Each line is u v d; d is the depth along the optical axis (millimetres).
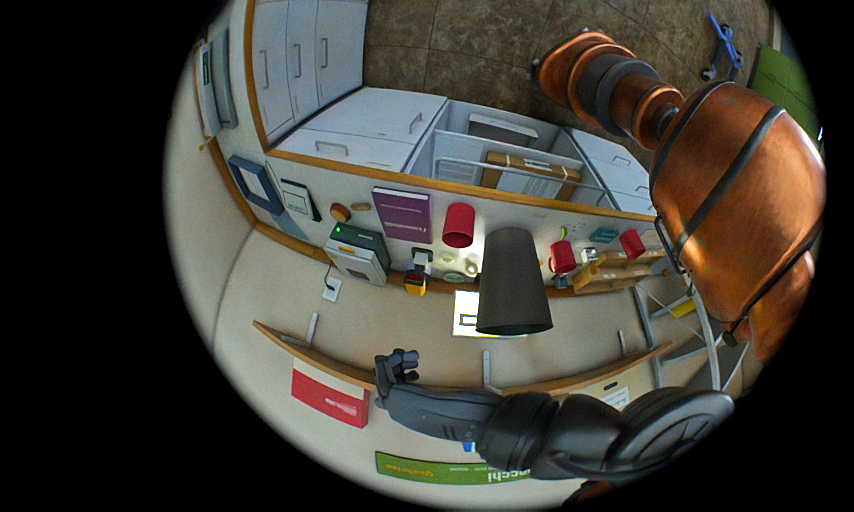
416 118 692
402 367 121
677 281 1142
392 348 566
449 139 813
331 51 574
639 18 752
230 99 194
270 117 366
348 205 530
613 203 699
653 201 344
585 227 614
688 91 1020
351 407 245
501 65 1052
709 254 160
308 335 423
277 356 249
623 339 743
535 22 872
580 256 755
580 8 786
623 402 328
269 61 268
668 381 463
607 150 1084
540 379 584
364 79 1035
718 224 150
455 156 870
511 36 934
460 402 67
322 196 504
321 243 721
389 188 482
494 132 1227
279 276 541
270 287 469
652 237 705
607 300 963
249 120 281
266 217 620
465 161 526
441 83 1113
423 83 1104
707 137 181
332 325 528
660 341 721
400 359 118
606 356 679
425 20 842
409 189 488
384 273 673
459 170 922
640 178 924
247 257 470
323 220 592
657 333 772
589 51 587
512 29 905
